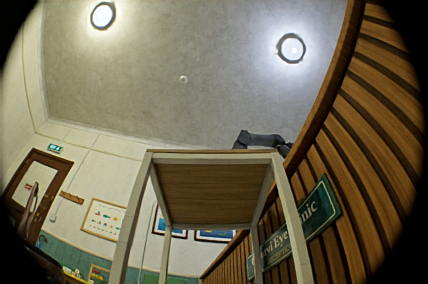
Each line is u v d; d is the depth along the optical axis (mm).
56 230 1589
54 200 1894
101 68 2572
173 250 1937
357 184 355
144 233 2020
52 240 1452
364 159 342
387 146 275
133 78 2695
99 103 2917
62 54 2355
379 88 307
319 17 2076
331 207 411
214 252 2019
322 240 419
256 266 643
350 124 411
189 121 3118
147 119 3100
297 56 2395
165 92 2835
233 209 757
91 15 2063
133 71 2632
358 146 373
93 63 2513
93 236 1758
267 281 587
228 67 2614
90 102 2900
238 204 737
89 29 2189
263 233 765
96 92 2800
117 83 2730
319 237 431
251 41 2388
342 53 432
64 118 3071
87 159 2651
